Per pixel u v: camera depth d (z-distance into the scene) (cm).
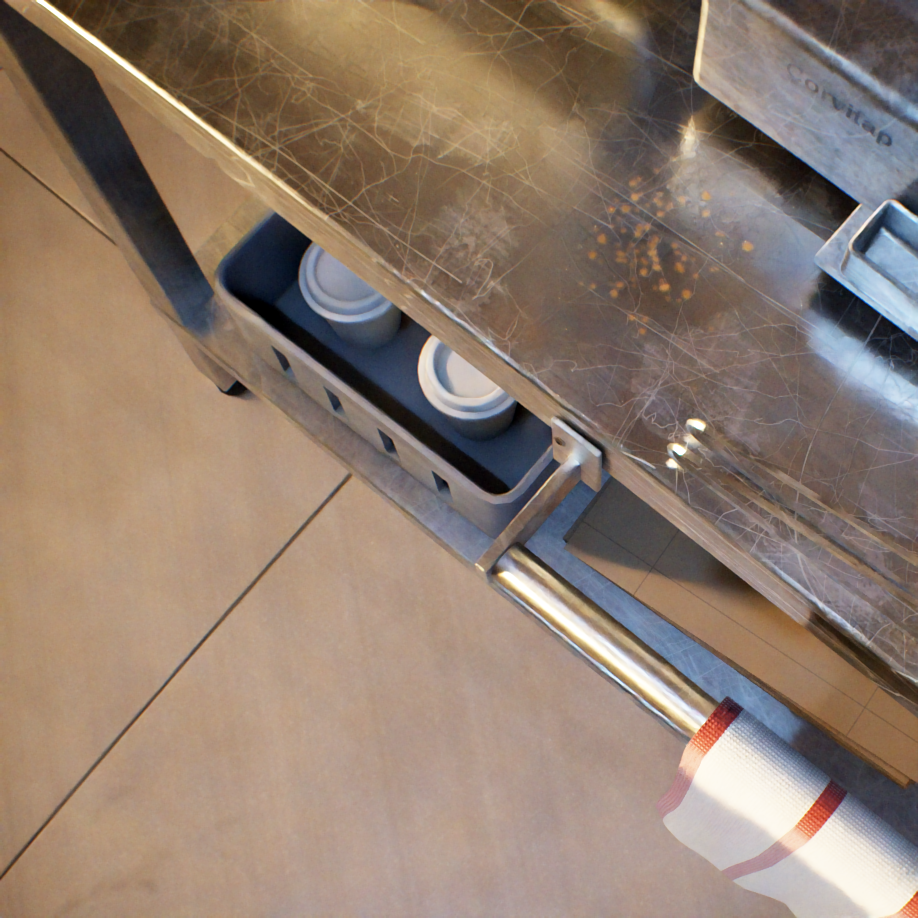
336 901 137.6
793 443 58.5
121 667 141.2
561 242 59.8
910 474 58.4
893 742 120.0
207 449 146.1
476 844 139.4
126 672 141.1
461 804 140.1
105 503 144.5
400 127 60.6
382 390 126.5
